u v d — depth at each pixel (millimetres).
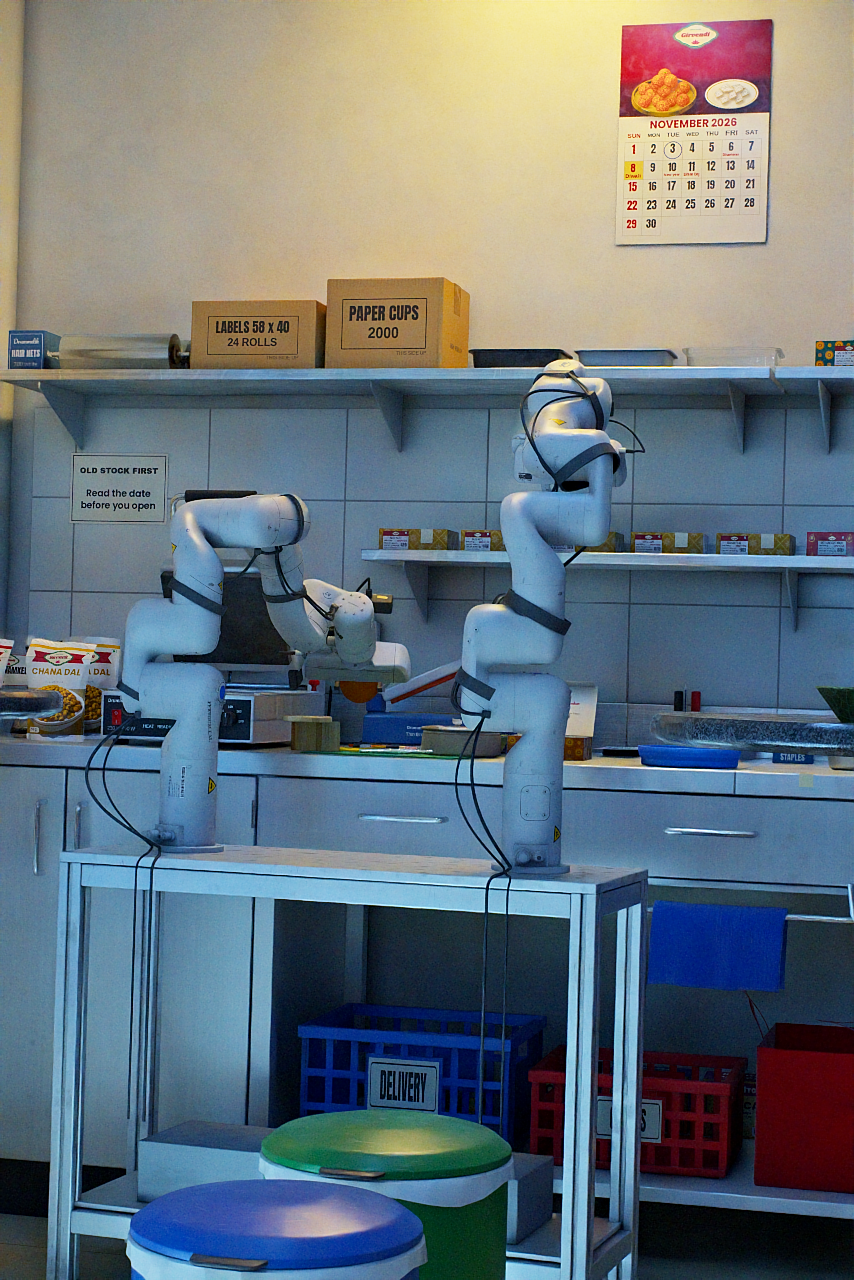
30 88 5037
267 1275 2258
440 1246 2686
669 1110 4400
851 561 4368
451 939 4776
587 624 4710
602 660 4702
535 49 4761
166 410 4942
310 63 4881
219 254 4924
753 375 4379
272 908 4206
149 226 4964
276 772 4184
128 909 4272
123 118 4983
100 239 4992
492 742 4214
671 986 4662
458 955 4772
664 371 4421
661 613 4673
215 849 3903
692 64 4677
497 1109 4698
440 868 3727
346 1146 2709
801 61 4627
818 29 4620
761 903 4620
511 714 3697
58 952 3837
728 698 4637
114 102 4988
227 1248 2274
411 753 4205
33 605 5011
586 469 3762
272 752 4207
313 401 4867
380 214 4838
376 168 4841
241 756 4201
